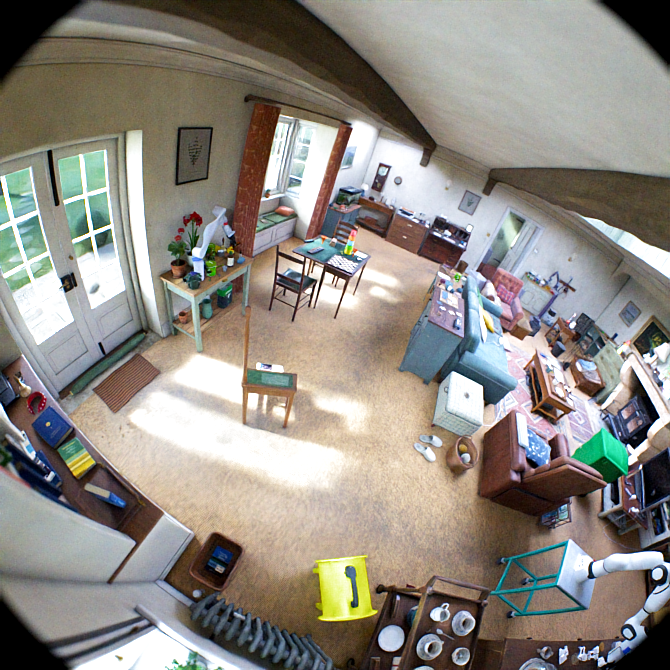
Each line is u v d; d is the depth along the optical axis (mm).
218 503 1749
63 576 412
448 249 6198
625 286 4914
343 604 1186
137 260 2133
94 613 390
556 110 645
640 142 434
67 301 1645
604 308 5546
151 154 1528
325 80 914
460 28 428
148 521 909
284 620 1257
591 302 5659
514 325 4714
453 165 5437
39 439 907
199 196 2242
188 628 753
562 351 4826
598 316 5734
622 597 1415
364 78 1102
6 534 246
